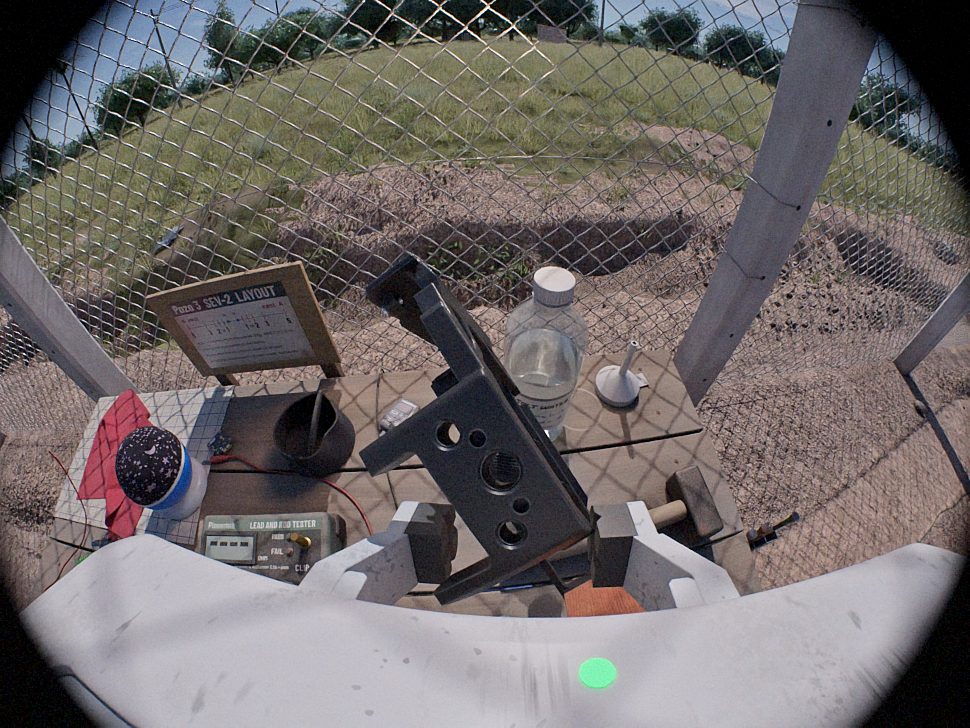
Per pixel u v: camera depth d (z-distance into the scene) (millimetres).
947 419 1052
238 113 6402
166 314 431
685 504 396
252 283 422
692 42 30740
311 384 573
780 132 474
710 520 373
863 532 830
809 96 373
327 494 456
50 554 330
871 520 849
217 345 495
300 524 375
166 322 443
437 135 3371
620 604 117
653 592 71
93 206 3832
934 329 1033
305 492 456
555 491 71
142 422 510
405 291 120
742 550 379
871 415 1140
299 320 482
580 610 131
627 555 80
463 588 72
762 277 691
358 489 462
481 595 376
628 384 525
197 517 418
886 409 1150
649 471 465
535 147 2833
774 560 852
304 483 465
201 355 507
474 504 74
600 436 503
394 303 115
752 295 733
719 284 795
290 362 546
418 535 86
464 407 77
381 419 511
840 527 866
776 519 938
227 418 531
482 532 73
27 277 489
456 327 87
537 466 73
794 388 1270
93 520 387
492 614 362
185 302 422
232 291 425
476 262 2064
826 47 294
